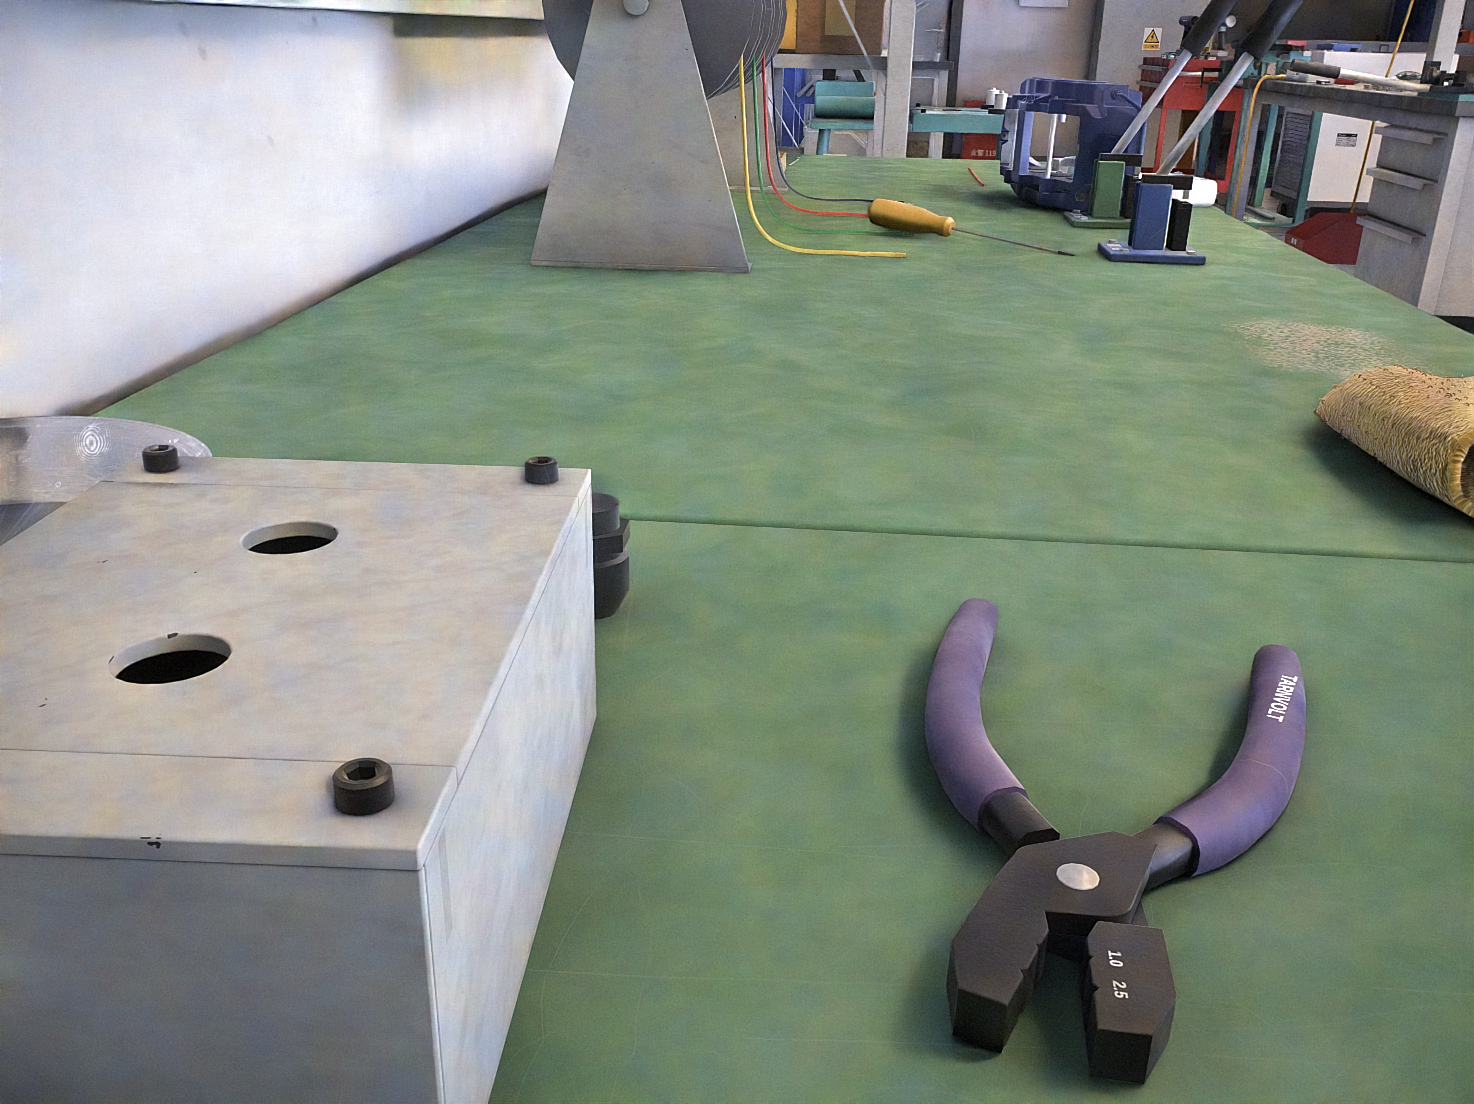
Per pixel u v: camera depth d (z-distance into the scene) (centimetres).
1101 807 32.7
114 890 18.4
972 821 31.2
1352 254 508.0
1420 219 370.8
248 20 82.0
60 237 63.7
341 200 98.5
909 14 204.1
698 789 33.1
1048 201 148.4
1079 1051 24.8
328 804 18.9
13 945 18.9
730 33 102.1
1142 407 68.5
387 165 107.9
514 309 88.9
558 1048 24.6
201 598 25.6
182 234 75.3
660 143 100.9
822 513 52.3
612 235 103.9
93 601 25.4
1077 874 27.6
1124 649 41.2
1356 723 37.0
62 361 64.4
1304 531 51.5
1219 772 34.4
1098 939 25.8
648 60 98.7
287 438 60.3
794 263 109.1
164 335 73.9
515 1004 25.6
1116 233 130.2
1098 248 119.1
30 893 18.5
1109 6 905.5
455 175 126.5
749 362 76.0
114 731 20.7
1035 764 34.6
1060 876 27.6
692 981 26.4
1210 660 40.6
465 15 121.5
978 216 140.4
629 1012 25.5
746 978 26.5
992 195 159.4
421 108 115.5
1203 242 125.6
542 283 98.2
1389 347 83.4
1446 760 35.2
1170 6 902.1
